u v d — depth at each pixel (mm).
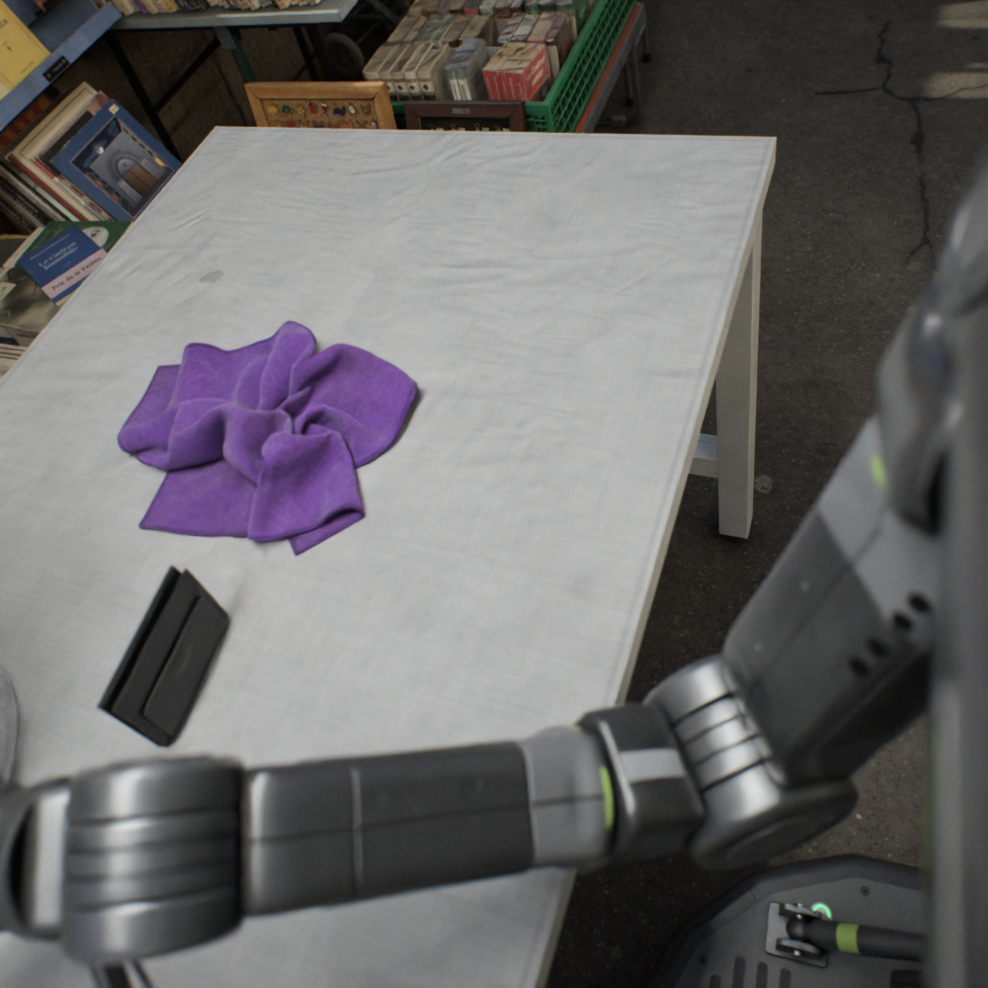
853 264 1760
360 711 605
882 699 354
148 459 784
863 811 1161
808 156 1990
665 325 766
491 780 398
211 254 971
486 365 781
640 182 893
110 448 816
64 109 1632
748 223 823
